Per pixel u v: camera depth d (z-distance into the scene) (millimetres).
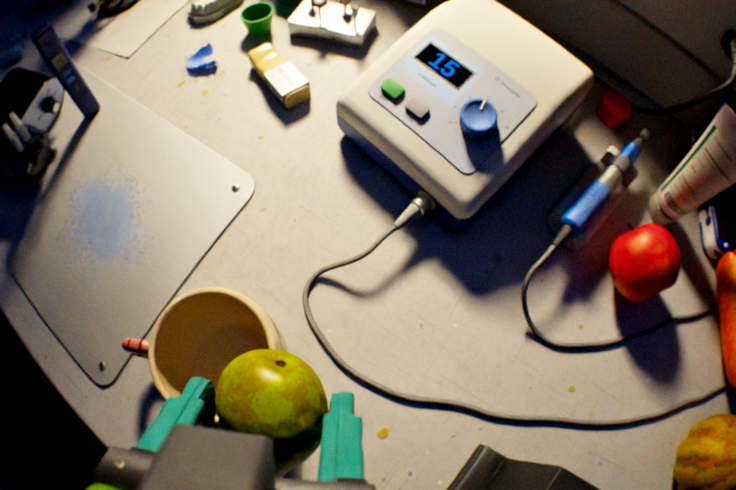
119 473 113
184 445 106
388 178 399
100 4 490
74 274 355
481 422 327
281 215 383
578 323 356
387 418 327
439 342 349
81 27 489
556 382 338
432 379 339
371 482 309
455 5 361
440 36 354
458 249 377
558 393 335
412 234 380
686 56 362
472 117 324
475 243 379
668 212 366
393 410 329
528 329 354
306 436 193
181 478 93
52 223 373
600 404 330
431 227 383
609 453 314
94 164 397
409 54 358
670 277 303
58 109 398
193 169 395
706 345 348
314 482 128
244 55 452
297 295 359
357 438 170
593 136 428
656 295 366
